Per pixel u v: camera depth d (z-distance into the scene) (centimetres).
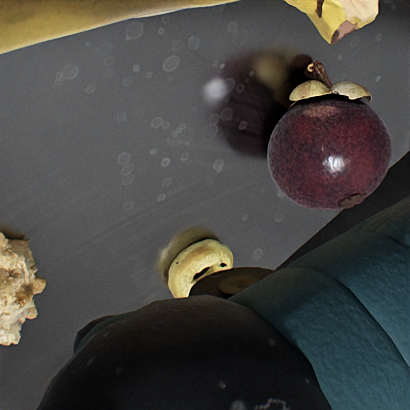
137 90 29.5
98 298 32.6
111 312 33.4
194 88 31.3
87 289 32.0
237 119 33.5
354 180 31.4
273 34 32.8
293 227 39.2
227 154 34.0
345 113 31.6
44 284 29.1
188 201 33.7
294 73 34.6
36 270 28.7
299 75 34.9
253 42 32.3
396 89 40.0
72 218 30.0
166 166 32.0
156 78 29.8
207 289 8.0
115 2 20.5
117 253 32.2
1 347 30.3
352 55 36.7
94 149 29.3
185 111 31.4
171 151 31.8
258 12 31.8
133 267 33.2
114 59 28.2
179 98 31.0
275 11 32.4
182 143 32.1
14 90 26.2
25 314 28.5
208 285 8.1
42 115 27.3
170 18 29.1
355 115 31.7
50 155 28.2
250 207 36.4
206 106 32.1
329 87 34.3
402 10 37.7
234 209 35.8
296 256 42.6
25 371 31.6
